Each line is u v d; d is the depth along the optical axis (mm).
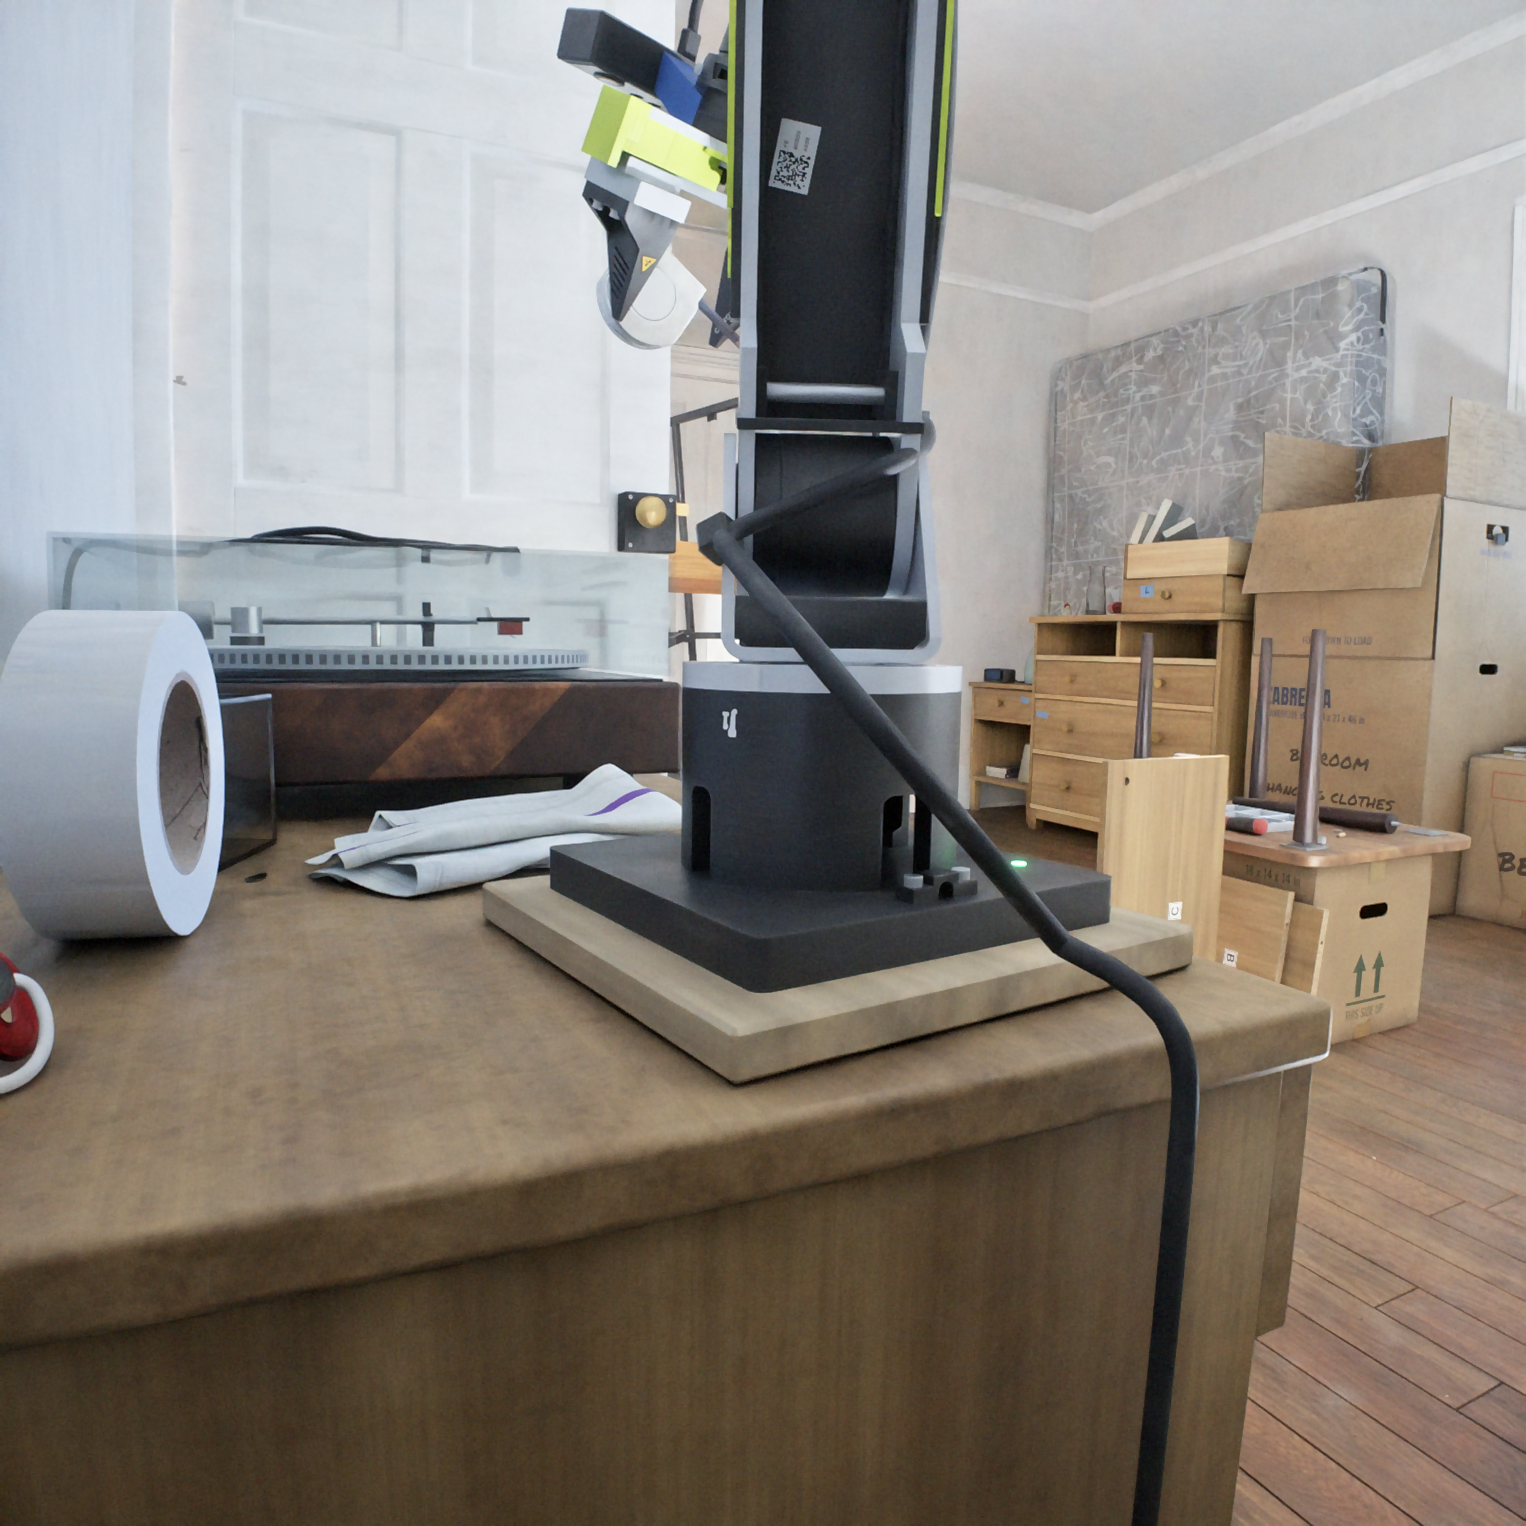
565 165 1697
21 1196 187
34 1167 198
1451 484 2732
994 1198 272
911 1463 271
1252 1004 309
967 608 4749
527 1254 218
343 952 348
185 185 1446
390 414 1623
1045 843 3983
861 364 372
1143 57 3429
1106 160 4210
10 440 679
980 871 352
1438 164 3333
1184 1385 315
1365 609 2950
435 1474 214
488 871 444
